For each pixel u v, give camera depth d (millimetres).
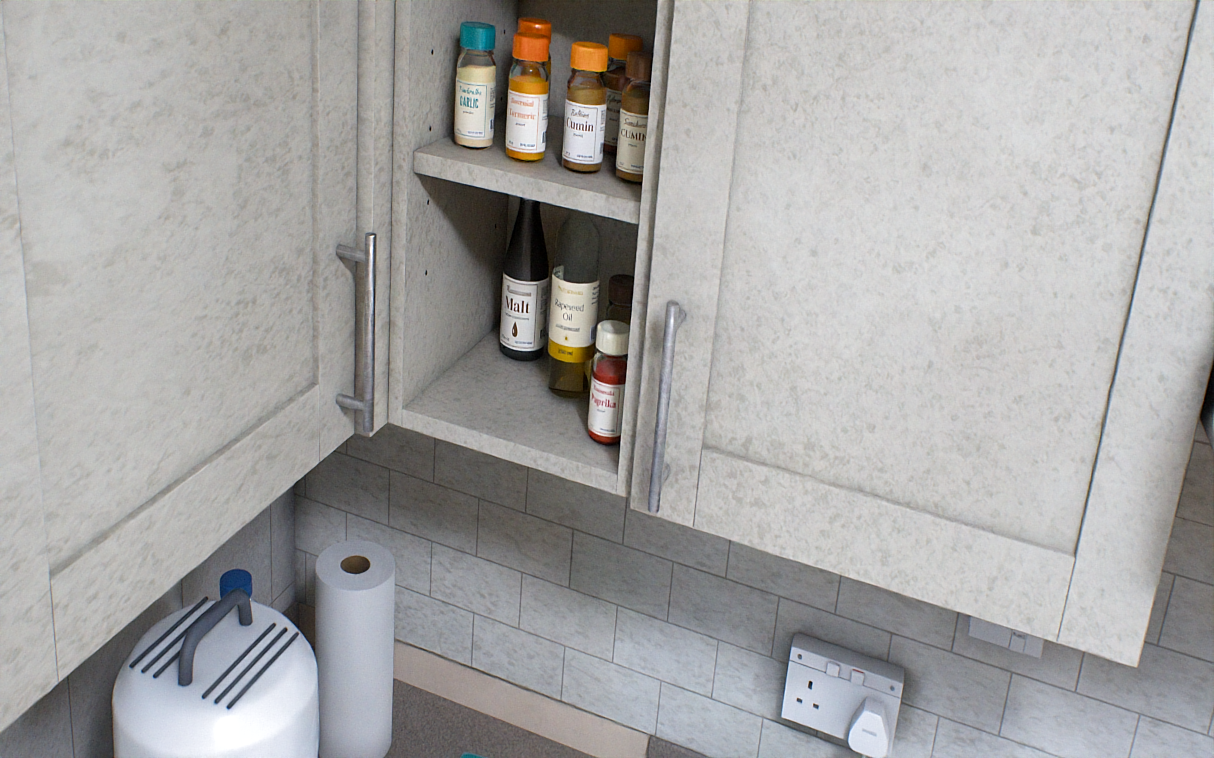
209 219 901
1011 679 1339
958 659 1357
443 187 1216
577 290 1220
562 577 1535
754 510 1061
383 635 1489
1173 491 920
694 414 1058
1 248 694
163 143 834
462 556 1588
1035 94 889
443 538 1592
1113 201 889
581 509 1497
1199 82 840
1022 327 938
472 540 1574
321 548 1679
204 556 956
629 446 1115
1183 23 841
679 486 1083
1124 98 867
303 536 1686
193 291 896
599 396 1164
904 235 954
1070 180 896
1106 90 871
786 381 1025
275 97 963
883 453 1009
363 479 1617
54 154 734
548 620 1562
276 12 945
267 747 1064
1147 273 886
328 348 1102
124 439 844
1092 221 898
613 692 1553
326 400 1115
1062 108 885
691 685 1504
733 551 1430
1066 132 888
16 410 727
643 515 1465
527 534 1538
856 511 1024
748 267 1011
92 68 754
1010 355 947
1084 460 947
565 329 1235
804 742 1463
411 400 1223
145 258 835
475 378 1290
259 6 921
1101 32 862
